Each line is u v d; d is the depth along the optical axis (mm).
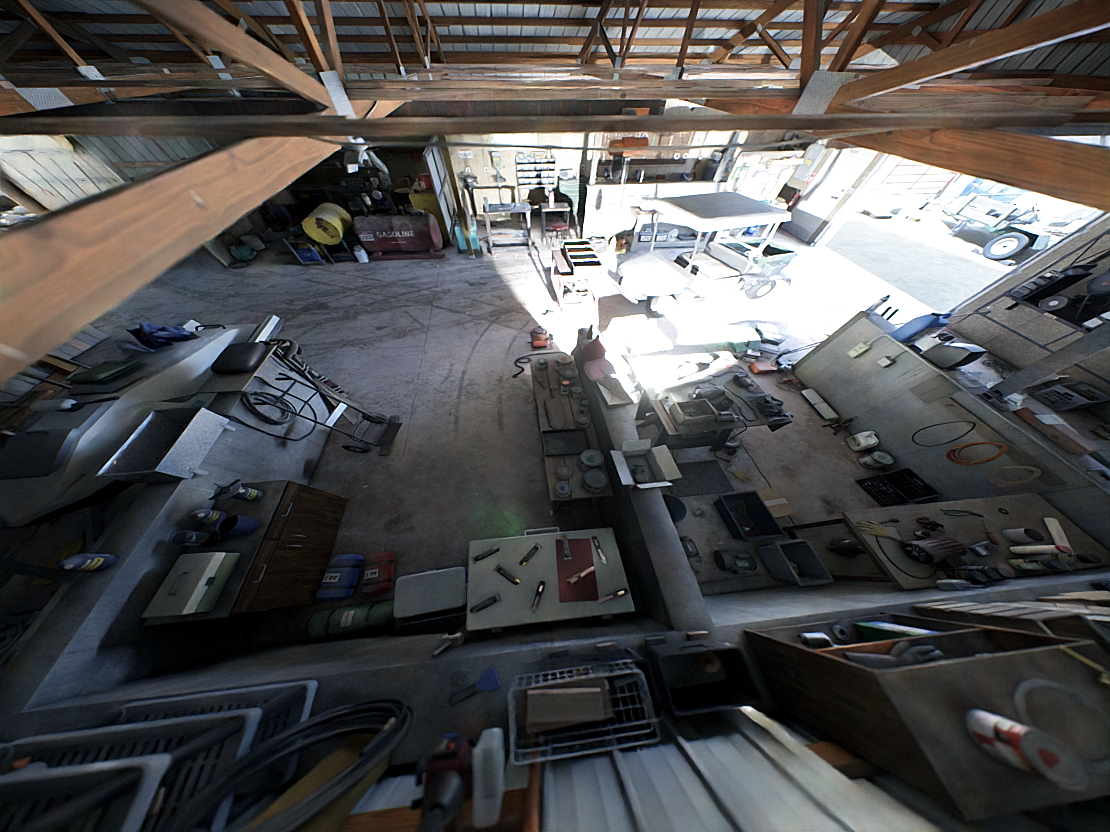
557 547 1994
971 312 4633
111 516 2891
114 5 4207
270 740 1036
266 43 5187
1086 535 2050
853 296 5519
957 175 8330
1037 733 743
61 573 2140
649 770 971
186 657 1906
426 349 4507
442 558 2664
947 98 2109
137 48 5215
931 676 892
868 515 2133
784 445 3437
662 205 4127
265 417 2646
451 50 5576
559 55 5762
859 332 3318
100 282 541
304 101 2783
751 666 1408
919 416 2898
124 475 1836
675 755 1027
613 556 1963
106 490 2209
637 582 2013
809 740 1177
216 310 5152
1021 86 2480
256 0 4076
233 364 2531
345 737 1258
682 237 6755
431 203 6172
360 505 2969
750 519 2890
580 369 3067
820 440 3483
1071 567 1923
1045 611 1249
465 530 2819
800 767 920
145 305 5243
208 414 2178
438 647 1670
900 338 2963
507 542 2017
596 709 1087
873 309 3247
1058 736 815
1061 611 1213
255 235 6596
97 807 696
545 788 921
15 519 1985
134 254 595
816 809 778
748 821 765
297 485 2365
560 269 4643
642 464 2087
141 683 1573
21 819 729
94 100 2541
